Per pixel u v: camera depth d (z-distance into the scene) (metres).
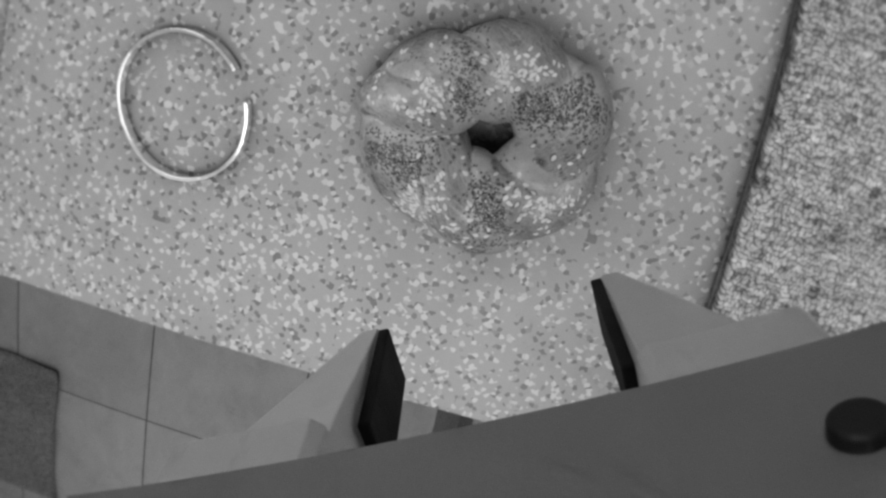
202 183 0.324
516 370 0.332
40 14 0.309
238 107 0.311
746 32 0.274
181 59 0.307
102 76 0.314
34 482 1.596
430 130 0.279
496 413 0.340
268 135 0.313
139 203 0.331
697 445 0.065
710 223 0.300
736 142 0.288
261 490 0.077
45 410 1.519
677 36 0.279
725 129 0.287
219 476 0.081
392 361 0.142
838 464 0.056
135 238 0.337
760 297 0.296
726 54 0.278
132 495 0.082
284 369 1.406
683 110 0.287
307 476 0.077
